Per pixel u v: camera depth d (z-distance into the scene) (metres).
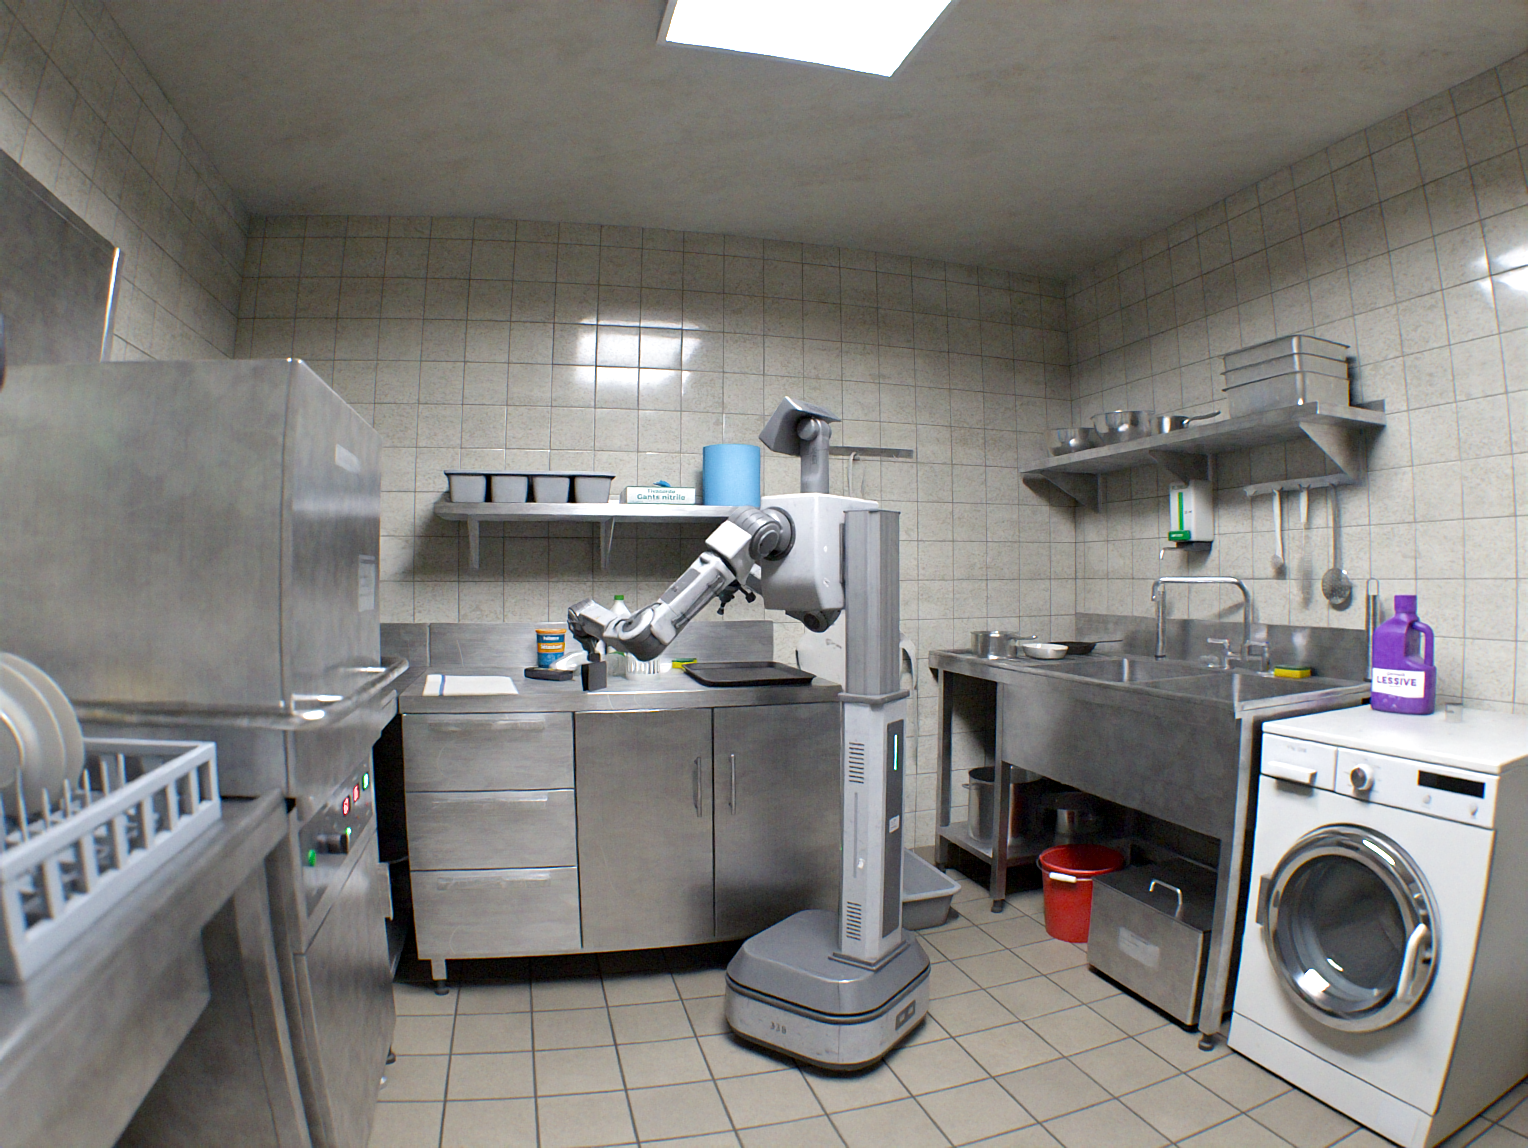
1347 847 1.394
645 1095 1.661
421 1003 2.006
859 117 2.159
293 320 2.598
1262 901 1.614
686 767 2.226
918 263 3.236
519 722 2.079
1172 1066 1.650
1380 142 1.852
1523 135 1.422
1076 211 2.711
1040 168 2.410
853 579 1.894
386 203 2.590
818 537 1.868
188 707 0.996
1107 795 2.166
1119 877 2.192
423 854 2.029
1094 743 2.237
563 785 2.136
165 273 1.923
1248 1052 1.608
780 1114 1.596
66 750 0.793
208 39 1.541
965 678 3.236
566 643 2.819
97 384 0.967
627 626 1.773
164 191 1.840
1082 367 3.327
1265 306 2.356
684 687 2.304
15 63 1.059
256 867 0.961
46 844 0.514
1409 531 1.880
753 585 2.537
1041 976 2.202
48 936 0.493
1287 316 2.271
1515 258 1.509
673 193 2.657
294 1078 0.972
